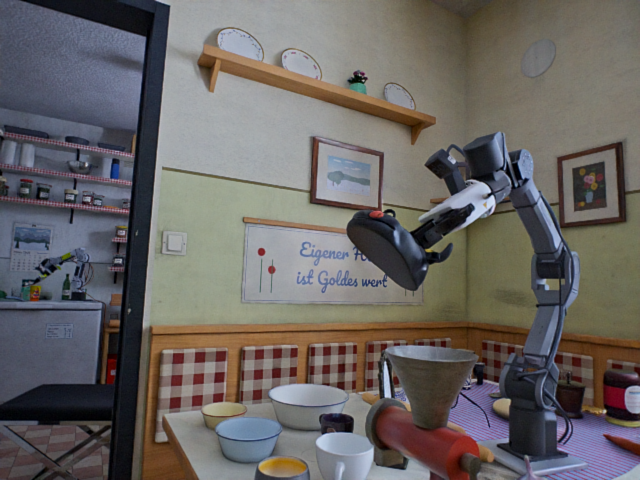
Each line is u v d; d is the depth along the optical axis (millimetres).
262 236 1558
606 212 1529
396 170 1919
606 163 1541
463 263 2093
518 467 708
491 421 989
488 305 1967
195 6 1499
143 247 1342
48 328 3249
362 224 576
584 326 1575
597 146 1590
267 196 1584
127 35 2524
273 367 1477
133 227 1372
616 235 1504
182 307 1398
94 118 3882
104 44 2630
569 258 859
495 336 1871
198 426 884
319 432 878
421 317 1926
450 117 2129
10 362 3110
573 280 841
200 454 740
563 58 1740
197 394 1339
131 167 4213
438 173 737
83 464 2301
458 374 409
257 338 1478
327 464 617
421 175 1995
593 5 1643
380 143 1883
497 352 1829
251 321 1515
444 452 393
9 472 2156
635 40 1498
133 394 1294
